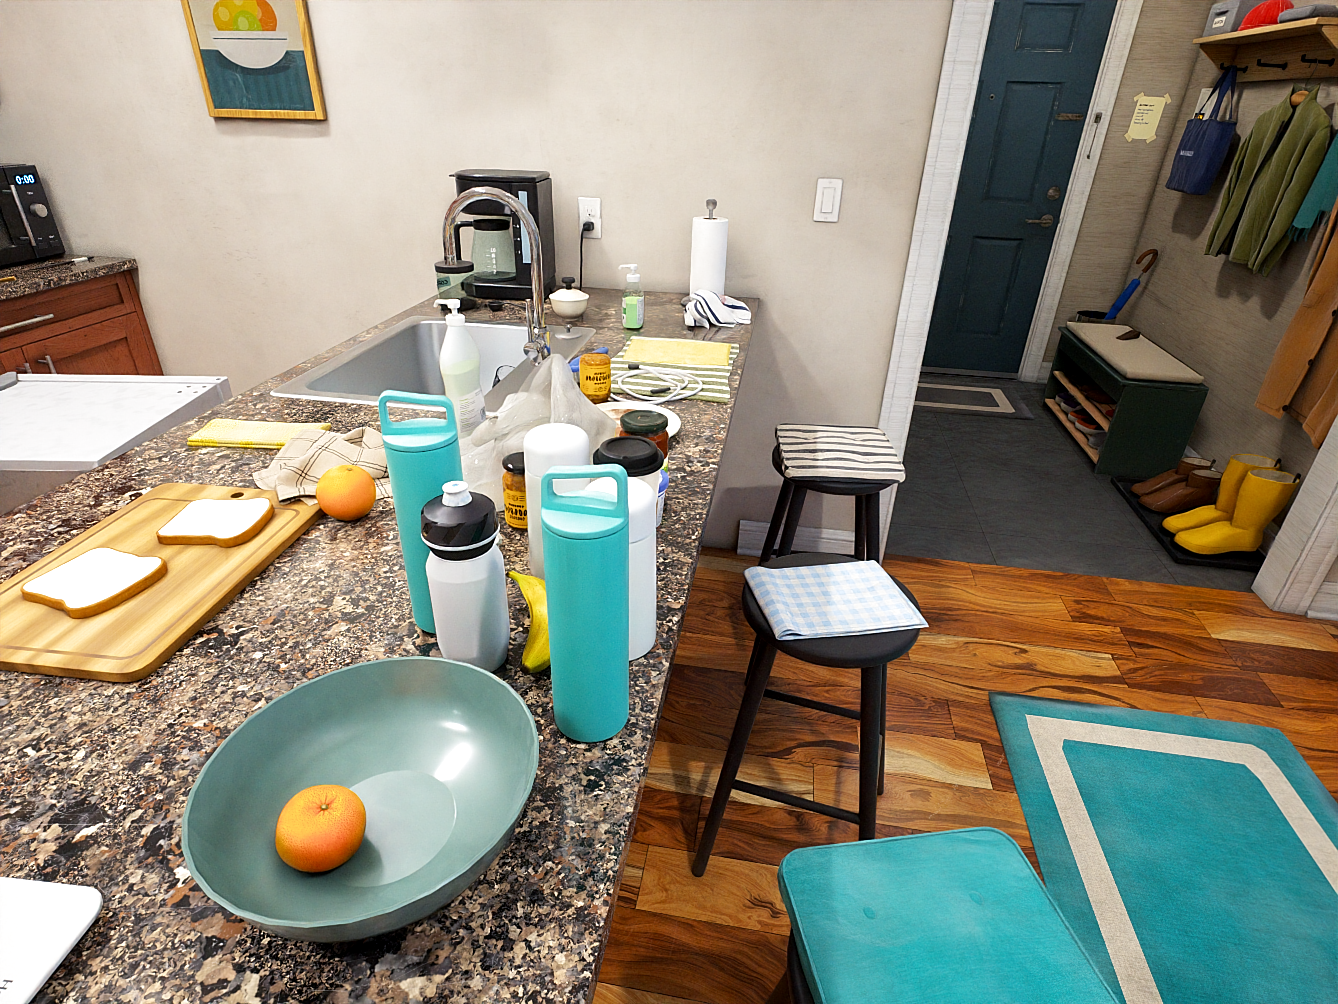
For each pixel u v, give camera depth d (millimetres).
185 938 512
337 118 2210
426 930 521
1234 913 1509
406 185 2270
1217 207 3298
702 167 2107
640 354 1703
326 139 2244
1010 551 2736
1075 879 1567
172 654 765
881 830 1664
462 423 1253
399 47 2090
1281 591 2419
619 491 571
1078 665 2180
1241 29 2903
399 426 713
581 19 1983
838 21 1891
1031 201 4029
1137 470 3306
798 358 2322
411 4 2034
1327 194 2499
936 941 765
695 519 1045
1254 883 1569
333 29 2096
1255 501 2597
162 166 2370
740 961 1402
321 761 627
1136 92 3714
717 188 2127
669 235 2211
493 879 556
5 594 825
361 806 562
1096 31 3626
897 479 1766
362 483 991
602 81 2045
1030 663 2182
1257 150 2911
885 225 2099
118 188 2431
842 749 1871
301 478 1094
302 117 2204
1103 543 2804
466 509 672
